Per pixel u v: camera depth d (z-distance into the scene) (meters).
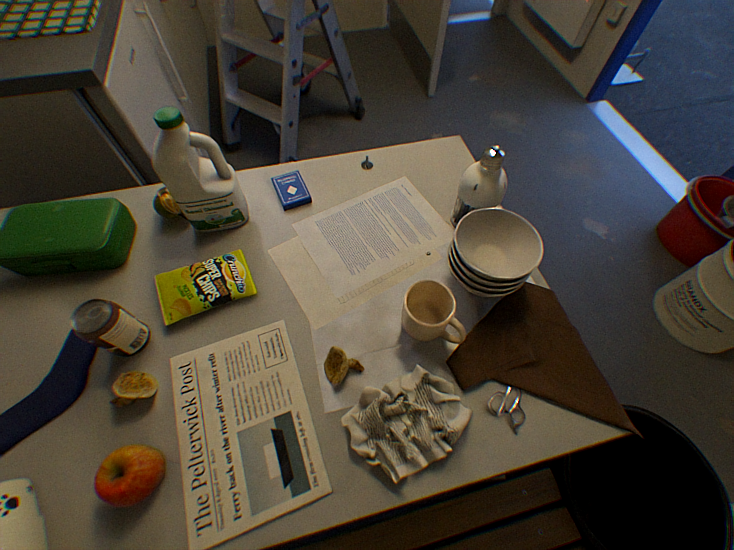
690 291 1.315
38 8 0.887
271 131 2.044
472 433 0.547
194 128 1.515
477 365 0.594
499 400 0.573
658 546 0.821
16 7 0.888
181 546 0.469
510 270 0.608
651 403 1.290
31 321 0.630
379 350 0.613
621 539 0.922
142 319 0.635
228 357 0.597
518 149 1.999
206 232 0.739
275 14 1.672
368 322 0.640
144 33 1.157
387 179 0.828
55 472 0.510
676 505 0.839
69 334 0.610
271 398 0.564
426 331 0.561
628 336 1.424
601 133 2.085
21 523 0.431
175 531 0.477
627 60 2.316
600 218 1.744
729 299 1.186
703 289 1.260
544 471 0.785
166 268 0.692
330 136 2.030
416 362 0.603
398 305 0.658
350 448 0.533
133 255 0.706
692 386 1.324
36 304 0.647
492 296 0.608
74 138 0.886
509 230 0.635
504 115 2.159
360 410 0.560
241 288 0.648
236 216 0.718
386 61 2.451
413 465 0.518
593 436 0.547
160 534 0.475
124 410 0.555
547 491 0.765
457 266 0.641
